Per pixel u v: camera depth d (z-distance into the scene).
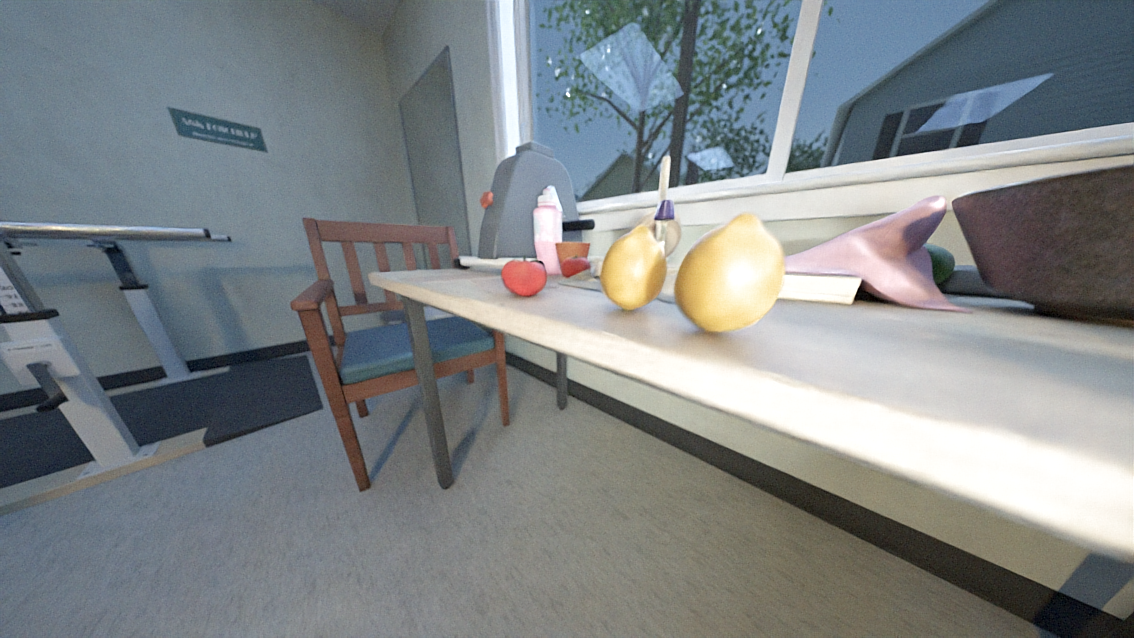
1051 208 0.200
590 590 0.608
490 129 1.389
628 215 0.958
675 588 0.613
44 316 0.772
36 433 1.061
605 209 0.996
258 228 1.723
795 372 0.125
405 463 0.968
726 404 0.136
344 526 0.747
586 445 1.061
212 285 1.629
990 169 0.473
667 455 1.011
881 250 0.336
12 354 0.732
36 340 0.755
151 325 1.402
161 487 0.867
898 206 0.549
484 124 1.412
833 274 0.305
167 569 0.645
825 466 0.744
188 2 1.392
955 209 0.270
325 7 1.753
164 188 1.445
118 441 0.905
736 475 0.916
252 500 0.823
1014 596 0.569
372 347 0.892
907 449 0.096
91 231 0.835
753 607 0.580
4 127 1.136
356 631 0.541
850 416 0.105
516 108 1.328
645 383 0.240
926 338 0.174
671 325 0.202
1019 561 0.556
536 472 0.931
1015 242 0.225
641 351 0.164
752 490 0.864
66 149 1.238
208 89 1.486
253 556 0.673
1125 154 0.398
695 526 0.751
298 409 1.274
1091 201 0.184
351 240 1.074
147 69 1.345
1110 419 0.090
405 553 0.681
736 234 0.145
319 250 1.008
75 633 0.537
